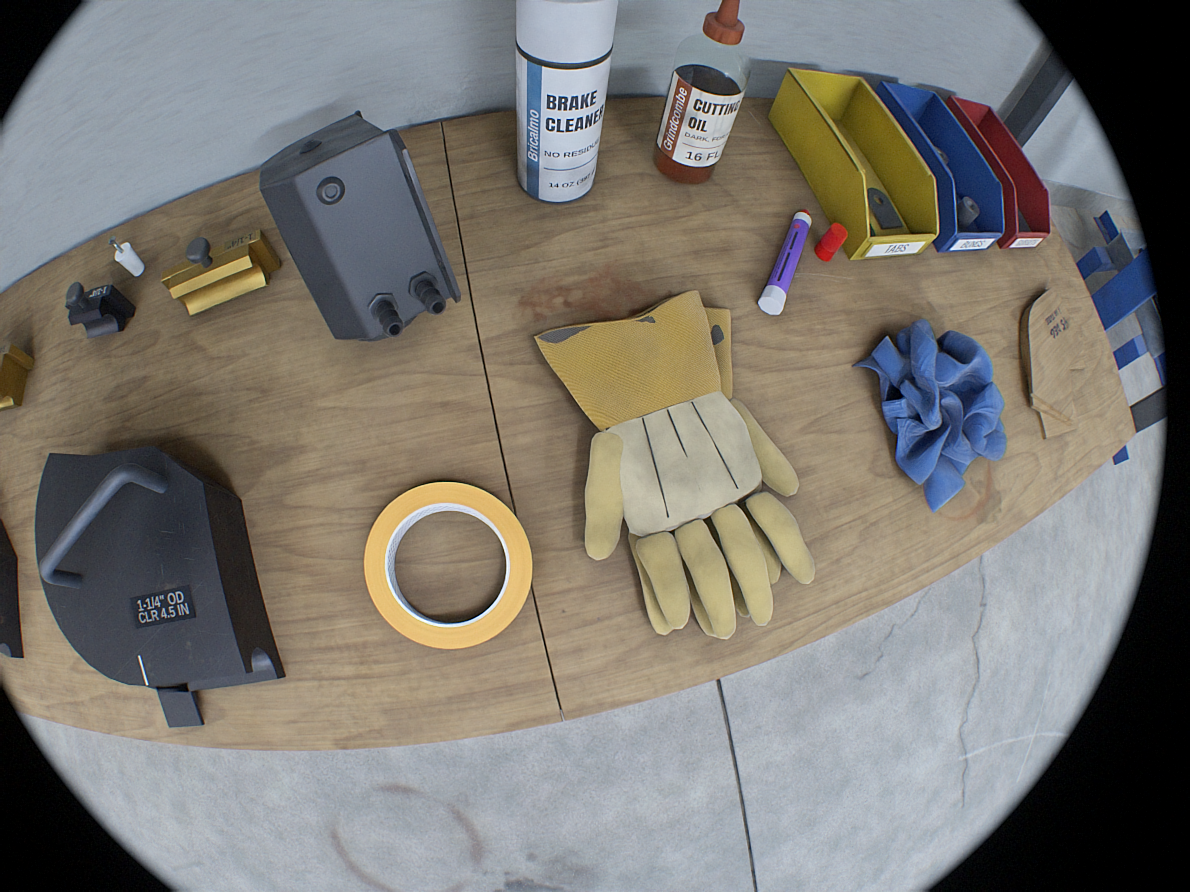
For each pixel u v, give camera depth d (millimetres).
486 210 459
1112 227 822
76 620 273
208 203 463
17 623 304
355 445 389
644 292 436
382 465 385
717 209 469
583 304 431
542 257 444
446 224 453
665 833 474
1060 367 418
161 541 301
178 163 442
